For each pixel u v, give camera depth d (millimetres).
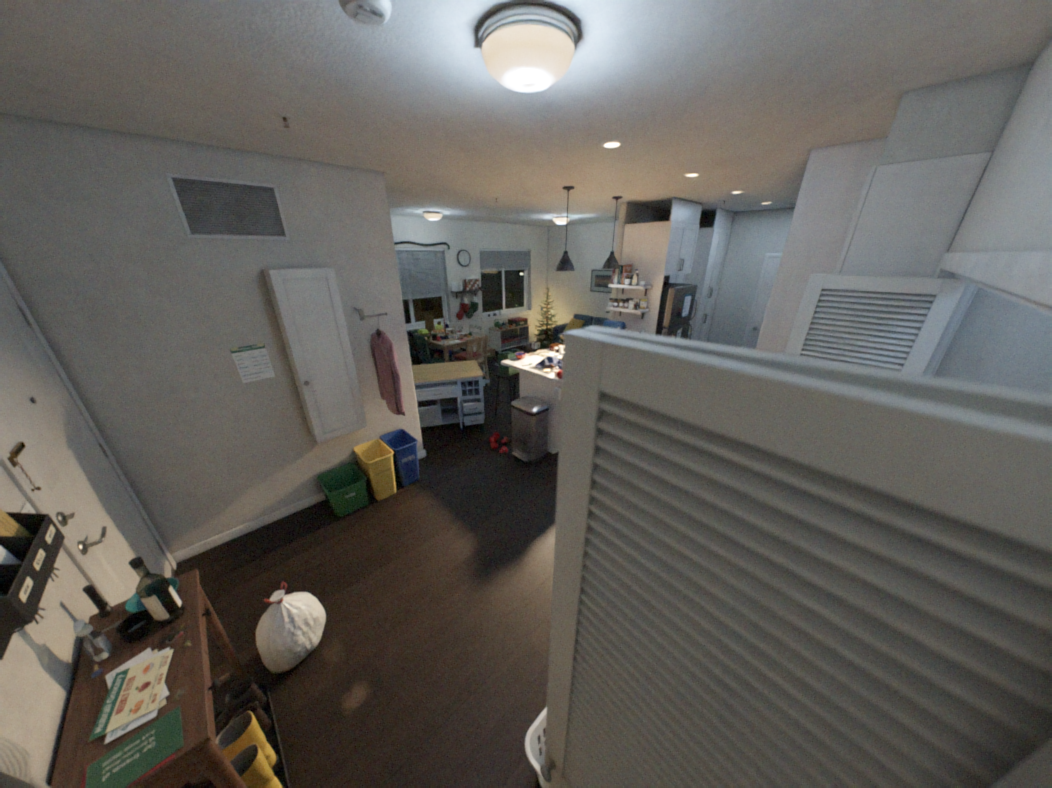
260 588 2270
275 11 901
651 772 513
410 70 1197
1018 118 1026
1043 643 193
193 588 1379
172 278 2050
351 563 2454
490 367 6690
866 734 275
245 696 1574
